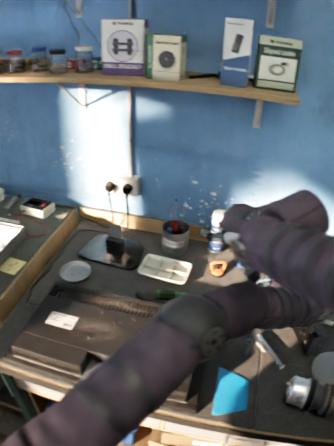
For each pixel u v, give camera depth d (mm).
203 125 1240
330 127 1127
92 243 1408
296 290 364
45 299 1071
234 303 506
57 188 1545
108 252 1365
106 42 984
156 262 1341
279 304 576
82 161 1439
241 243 465
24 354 923
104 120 1317
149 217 1495
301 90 1088
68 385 900
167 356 427
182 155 1322
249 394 894
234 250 486
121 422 384
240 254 472
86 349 925
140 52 986
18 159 1510
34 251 1274
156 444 1175
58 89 1287
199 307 464
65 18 1129
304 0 931
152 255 1347
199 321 452
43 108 1346
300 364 973
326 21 948
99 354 918
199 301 476
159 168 1375
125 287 1227
